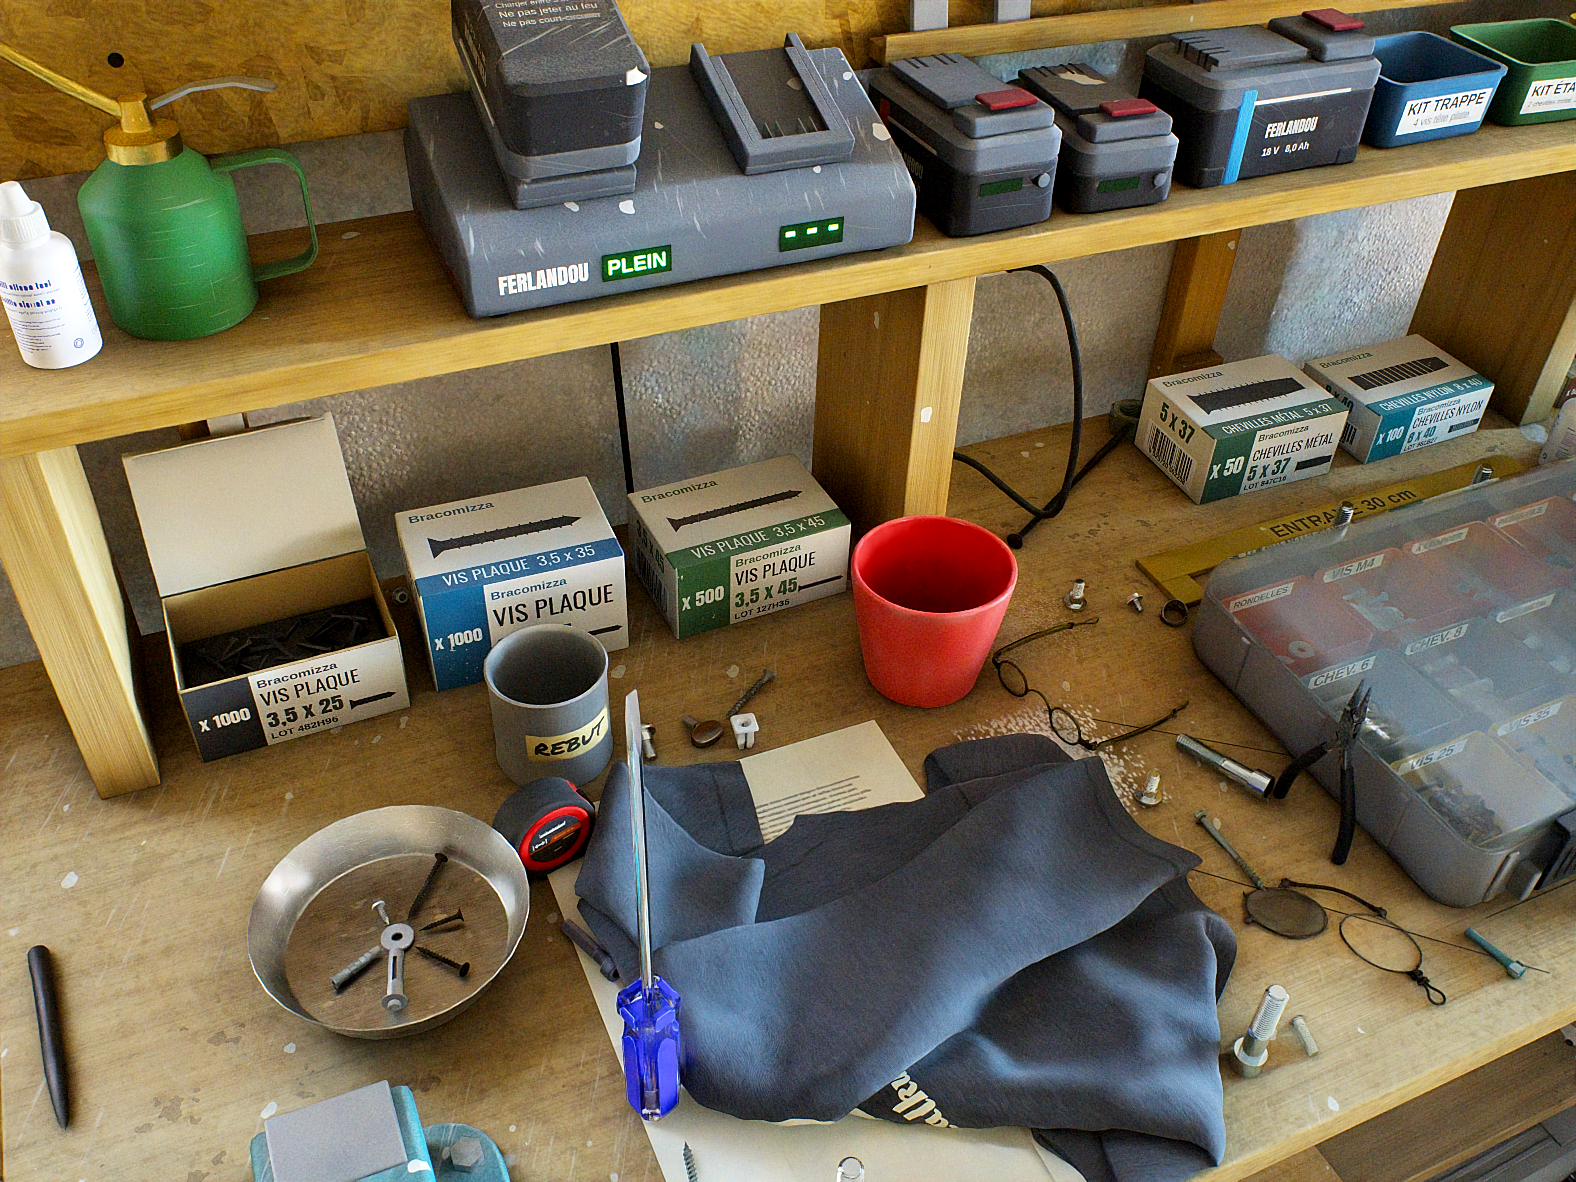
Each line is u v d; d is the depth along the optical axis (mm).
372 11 794
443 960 760
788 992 755
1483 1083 1423
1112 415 1210
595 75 700
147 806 859
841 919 801
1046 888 799
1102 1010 740
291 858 784
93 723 824
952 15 945
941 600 985
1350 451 1202
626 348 1058
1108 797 873
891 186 819
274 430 930
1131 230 904
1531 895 844
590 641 880
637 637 994
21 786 868
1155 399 1158
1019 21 943
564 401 1064
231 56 778
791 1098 700
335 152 881
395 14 800
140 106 692
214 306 740
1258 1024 721
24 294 689
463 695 943
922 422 949
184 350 736
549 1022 756
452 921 787
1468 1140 1374
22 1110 704
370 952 760
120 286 723
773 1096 701
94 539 851
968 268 869
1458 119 1013
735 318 821
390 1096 639
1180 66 915
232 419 920
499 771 893
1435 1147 1368
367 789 877
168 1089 716
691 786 874
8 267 680
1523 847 799
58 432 696
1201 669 989
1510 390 1247
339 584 963
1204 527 1117
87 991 758
